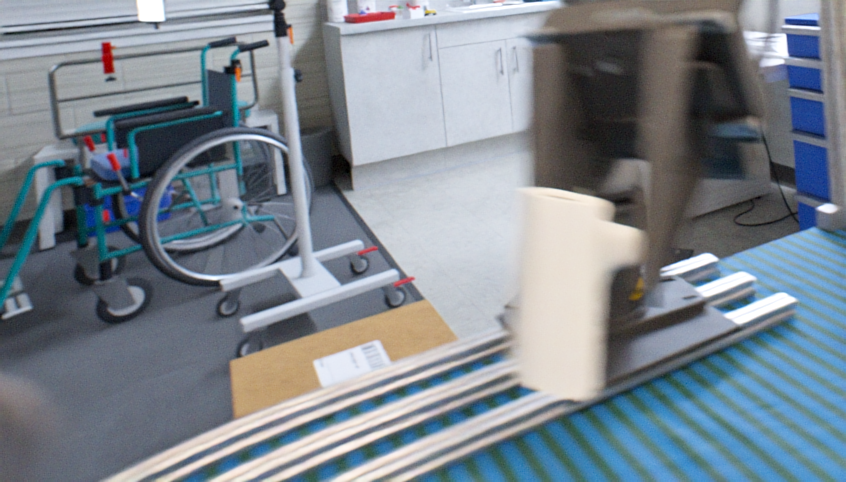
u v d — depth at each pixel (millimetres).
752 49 327
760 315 766
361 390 694
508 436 625
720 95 310
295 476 604
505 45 4384
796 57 2478
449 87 4203
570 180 318
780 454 582
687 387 682
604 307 735
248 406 1744
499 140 4433
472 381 684
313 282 2518
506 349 768
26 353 2576
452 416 666
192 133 2832
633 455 595
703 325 740
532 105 318
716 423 627
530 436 629
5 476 197
